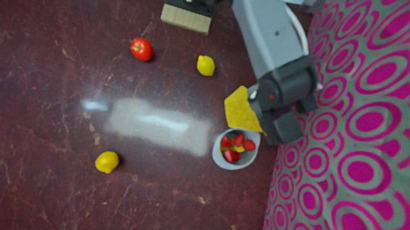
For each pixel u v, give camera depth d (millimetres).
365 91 307
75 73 567
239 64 575
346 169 297
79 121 548
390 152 247
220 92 563
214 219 515
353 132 303
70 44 578
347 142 308
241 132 436
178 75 569
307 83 222
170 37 585
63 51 575
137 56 532
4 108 552
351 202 277
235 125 527
